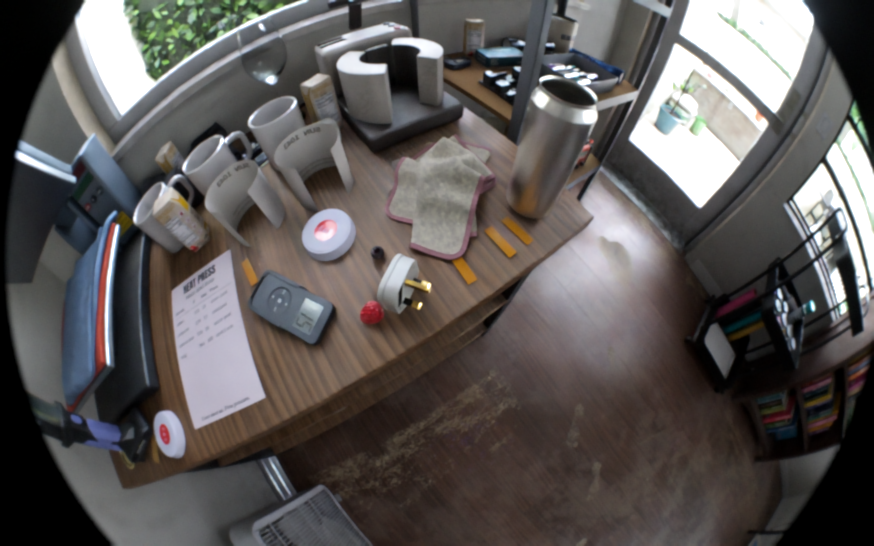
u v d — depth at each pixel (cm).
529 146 24.7
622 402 87.3
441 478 77.1
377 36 36.2
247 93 40.1
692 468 64.5
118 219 24.5
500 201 34.8
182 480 32.9
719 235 91.3
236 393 22.6
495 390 93.1
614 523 59.7
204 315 26.6
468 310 28.2
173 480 29.6
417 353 58.2
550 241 32.0
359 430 85.2
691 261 114.5
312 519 51.4
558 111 19.8
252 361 24.6
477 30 50.9
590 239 124.0
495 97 47.6
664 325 101.9
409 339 26.6
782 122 35.5
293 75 44.0
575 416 86.6
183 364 23.2
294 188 30.5
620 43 86.6
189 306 27.0
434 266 30.4
